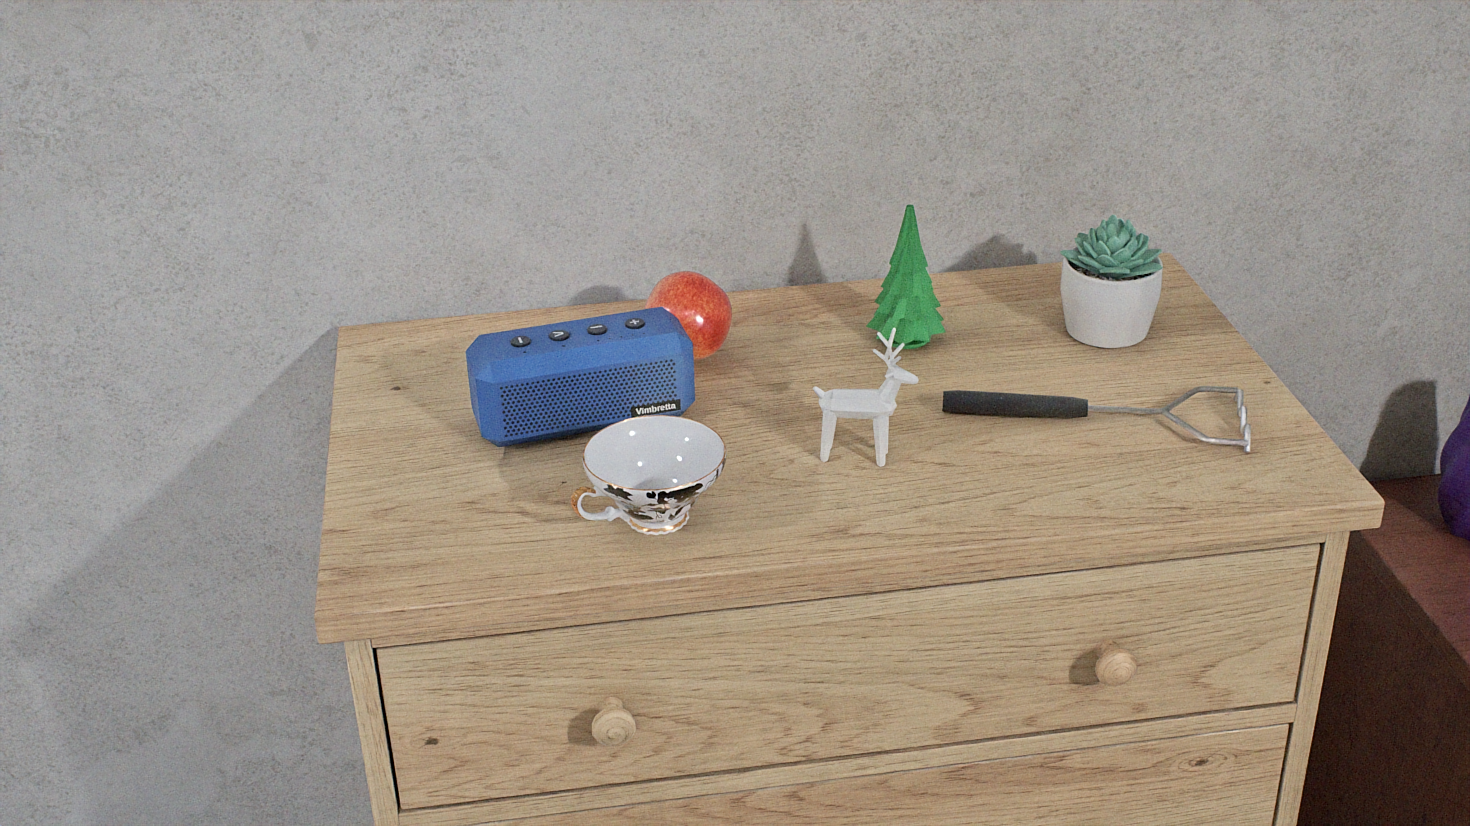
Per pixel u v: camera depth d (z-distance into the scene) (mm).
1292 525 1280
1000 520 1271
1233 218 1660
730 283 1612
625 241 1576
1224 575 1314
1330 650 1866
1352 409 1791
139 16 1413
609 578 1221
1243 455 1340
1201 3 1548
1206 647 1347
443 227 1542
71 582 1662
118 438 1595
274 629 1723
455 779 1298
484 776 1301
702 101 1522
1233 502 1285
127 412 1584
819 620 1277
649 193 1556
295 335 1572
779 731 1323
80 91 1436
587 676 1270
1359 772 1826
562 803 1324
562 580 1220
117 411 1582
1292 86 1601
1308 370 1759
